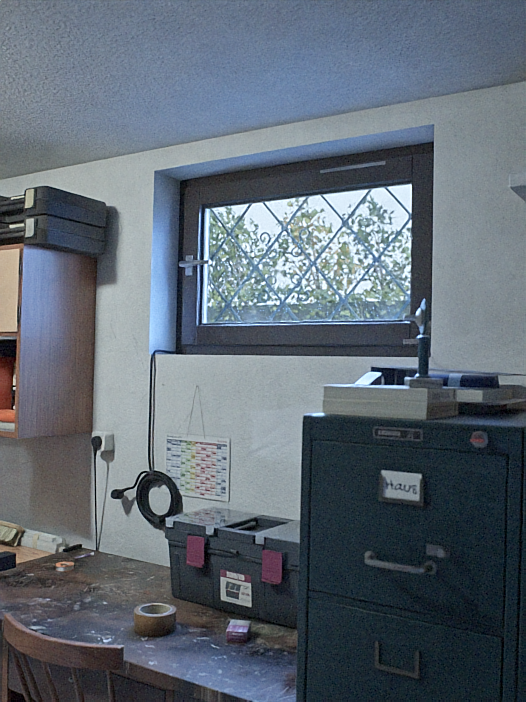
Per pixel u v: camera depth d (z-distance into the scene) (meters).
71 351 2.436
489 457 1.149
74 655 1.520
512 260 1.769
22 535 2.625
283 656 1.598
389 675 1.227
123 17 1.488
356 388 1.324
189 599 1.954
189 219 2.476
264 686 1.442
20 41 1.606
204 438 2.256
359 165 2.134
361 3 1.410
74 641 1.651
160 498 2.349
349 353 2.154
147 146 2.378
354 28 1.516
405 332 2.042
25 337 2.268
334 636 1.286
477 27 1.494
